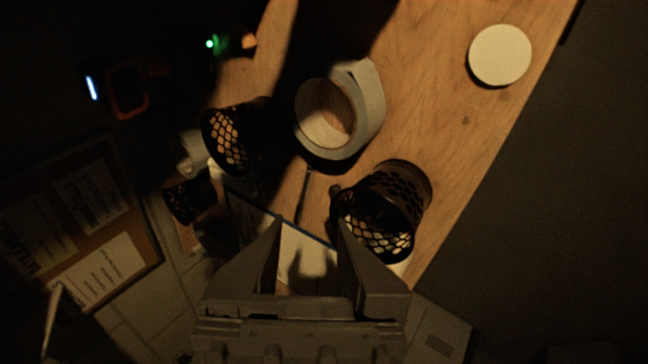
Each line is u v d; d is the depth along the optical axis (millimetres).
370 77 289
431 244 378
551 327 1353
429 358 1472
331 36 310
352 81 274
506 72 230
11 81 336
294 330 98
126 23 425
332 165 407
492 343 1650
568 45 808
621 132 829
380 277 129
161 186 677
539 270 1249
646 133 784
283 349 101
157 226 721
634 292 1025
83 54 407
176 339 1031
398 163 333
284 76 375
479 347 1732
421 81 281
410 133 317
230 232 662
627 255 985
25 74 348
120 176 551
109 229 579
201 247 801
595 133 879
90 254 559
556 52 838
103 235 571
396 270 359
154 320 871
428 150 315
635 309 1051
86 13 381
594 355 1171
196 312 1072
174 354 1064
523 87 233
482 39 227
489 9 217
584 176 963
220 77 446
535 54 215
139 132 563
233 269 125
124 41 453
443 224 352
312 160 424
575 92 860
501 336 1581
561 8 189
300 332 99
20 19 311
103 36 420
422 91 286
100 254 582
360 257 144
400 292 120
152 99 535
